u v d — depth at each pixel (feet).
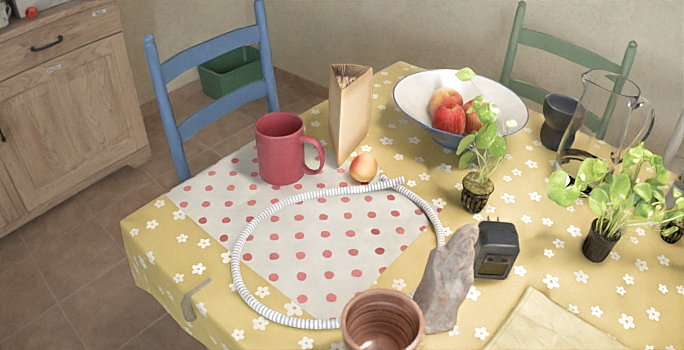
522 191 2.395
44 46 4.429
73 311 4.330
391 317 1.580
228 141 7.120
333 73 2.494
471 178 2.209
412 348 1.328
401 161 2.607
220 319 1.712
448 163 2.599
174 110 7.943
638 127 4.660
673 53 3.974
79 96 5.228
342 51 7.460
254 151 2.643
